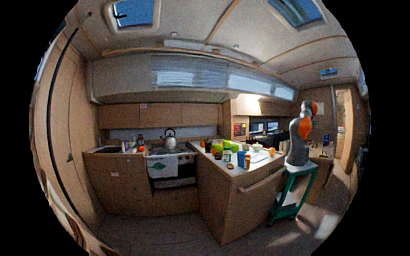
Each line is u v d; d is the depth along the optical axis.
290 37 0.482
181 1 0.341
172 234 0.672
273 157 0.699
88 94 0.737
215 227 0.638
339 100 1.094
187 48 0.831
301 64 0.819
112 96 0.967
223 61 1.117
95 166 0.686
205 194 0.875
